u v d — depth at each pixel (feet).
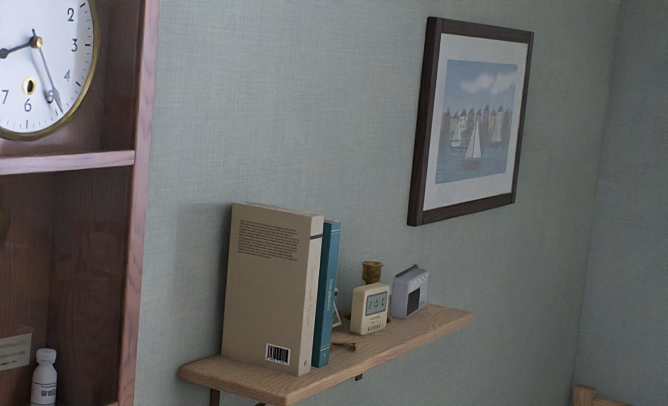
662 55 9.725
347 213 5.924
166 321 4.648
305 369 4.797
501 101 7.518
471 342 7.852
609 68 9.886
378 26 5.921
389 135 6.228
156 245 4.512
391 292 6.557
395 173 6.368
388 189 6.318
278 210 4.737
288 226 4.715
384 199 6.292
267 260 4.783
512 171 7.916
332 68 5.556
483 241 7.766
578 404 10.188
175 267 4.647
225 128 4.818
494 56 7.289
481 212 7.650
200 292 4.834
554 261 9.293
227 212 4.926
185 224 4.665
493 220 7.879
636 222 9.952
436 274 7.114
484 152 7.383
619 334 10.108
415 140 6.521
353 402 6.326
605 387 10.212
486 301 7.997
